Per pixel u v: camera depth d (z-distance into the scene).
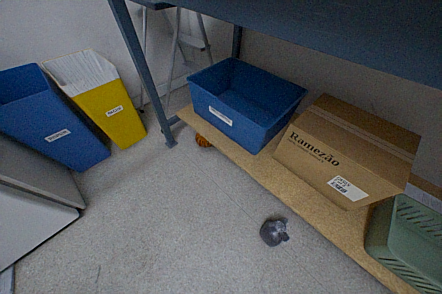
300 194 0.654
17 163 0.591
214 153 1.037
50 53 0.793
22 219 0.566
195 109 0.920
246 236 0.747
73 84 0.643
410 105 0.627
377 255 0.492
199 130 0.866
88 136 0.832
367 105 0.726
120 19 0.497
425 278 0.415
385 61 0.147
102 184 0.896
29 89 0.781
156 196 0.858
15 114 0.587
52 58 0.769
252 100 1.010
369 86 0.682
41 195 0.626
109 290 0.626
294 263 0.687
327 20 0.159
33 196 0.577
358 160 0.478
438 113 0.587
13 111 0.579
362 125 0.571
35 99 0.601
